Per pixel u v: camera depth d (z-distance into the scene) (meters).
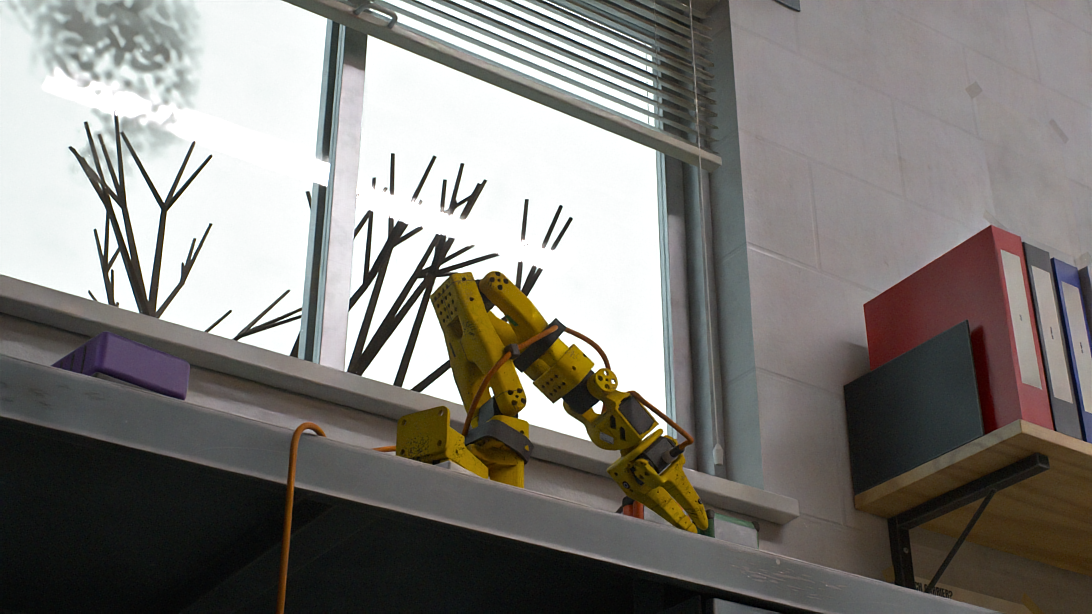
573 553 1.266
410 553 1.379
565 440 1.930
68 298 1.633
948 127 2.757
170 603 1.452
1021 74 2.971
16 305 1.609
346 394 1.786
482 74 2.210
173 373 1.165
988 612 1.518
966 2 2.966
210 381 1.728
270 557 1.310
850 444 2.262
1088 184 2.943
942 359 2.157
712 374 2.275
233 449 1.133
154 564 1.398
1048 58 3.053
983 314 2.140
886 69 2.722
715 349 2.300
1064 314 2.203
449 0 2.221
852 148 2.572
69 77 1.887
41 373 1.074
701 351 2.302
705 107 2.519
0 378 1.056
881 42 2.748
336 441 1.184
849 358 2.350
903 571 2.195
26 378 1.067
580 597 1.478
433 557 1.388
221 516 1.305
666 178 2.448
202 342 1.701
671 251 2.386
